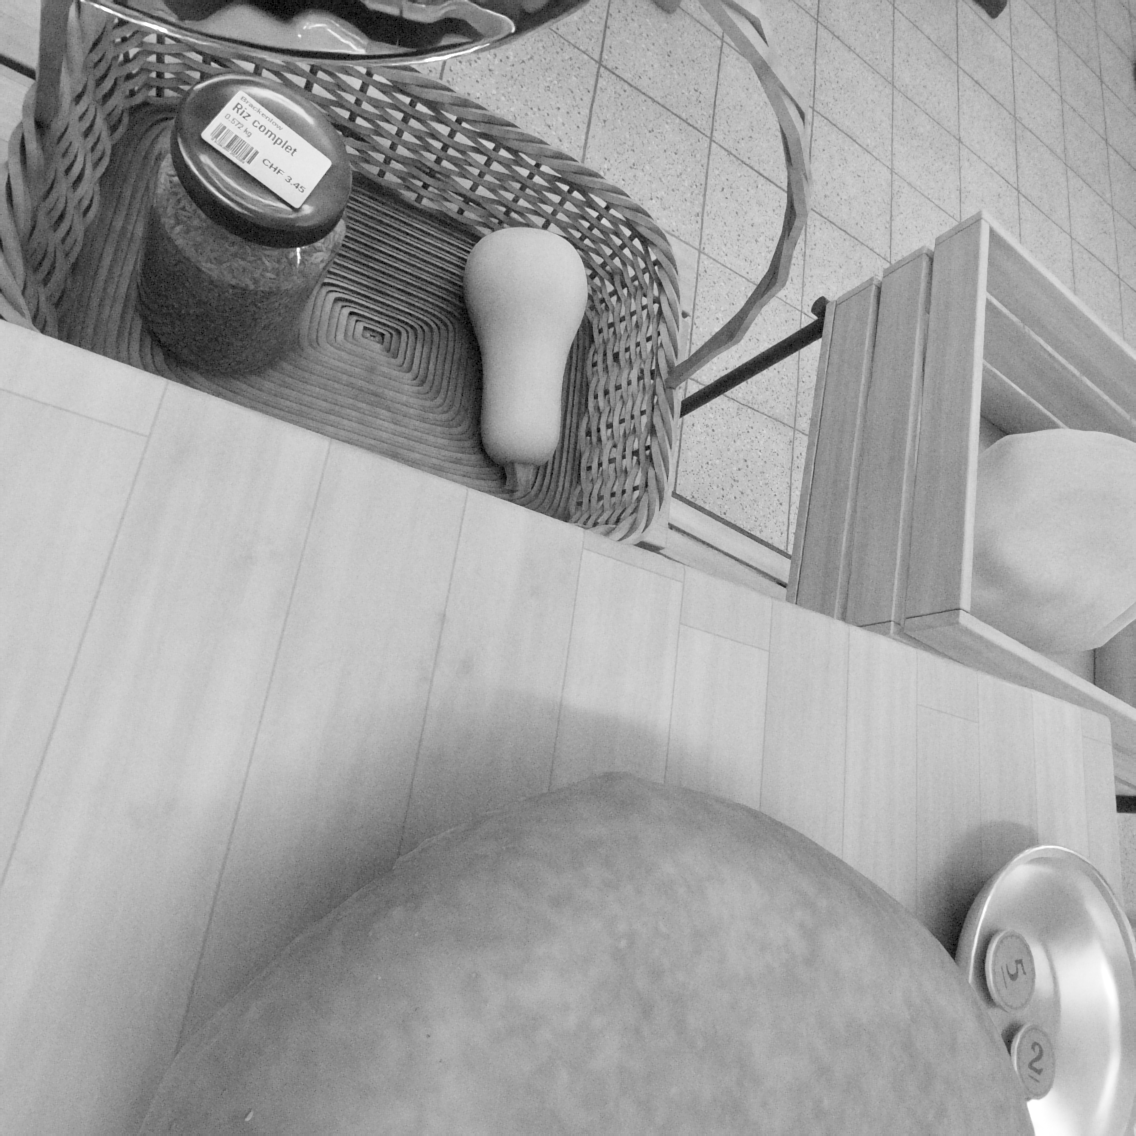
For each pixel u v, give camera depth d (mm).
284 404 538
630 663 260
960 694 349
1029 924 339
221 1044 125
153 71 517
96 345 486
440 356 609
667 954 139
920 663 338
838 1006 158
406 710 218
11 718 172
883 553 682
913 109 2281
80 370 192
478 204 670
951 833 327
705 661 277
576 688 248
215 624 197
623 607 263
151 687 187
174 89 533
